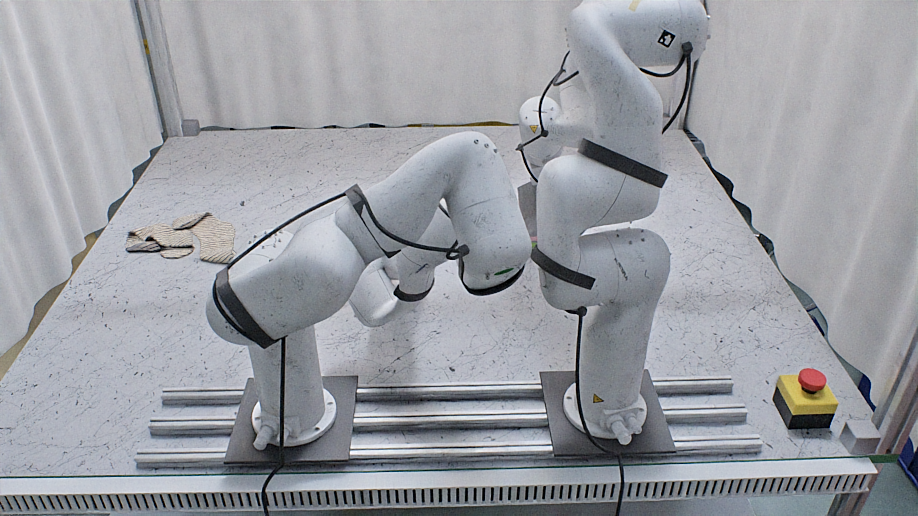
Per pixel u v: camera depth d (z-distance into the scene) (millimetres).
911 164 1088
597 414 1104
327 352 1308
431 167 866
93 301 1431
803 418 1139
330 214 909
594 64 892
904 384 1035
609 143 918
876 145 1207
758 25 1646
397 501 1089
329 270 848
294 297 860
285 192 1794
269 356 1016
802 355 1298
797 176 1460
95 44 1642
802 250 1436
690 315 1394
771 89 1587
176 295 1448
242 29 1965
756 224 1645
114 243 1605
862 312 1230
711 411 1158
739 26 1719
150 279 1493
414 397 1206
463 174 889
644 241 971
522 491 1080
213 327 910
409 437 1143
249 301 876
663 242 985
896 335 1135
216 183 1834
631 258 958
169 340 1334
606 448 1089
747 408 1192
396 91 2062
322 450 1086
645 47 919
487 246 876
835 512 1229
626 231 986
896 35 1142
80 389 1229
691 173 1875
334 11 1933
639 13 911
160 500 1070
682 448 1102
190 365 1279
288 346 1013
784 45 1527
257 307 877
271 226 1663
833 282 1354
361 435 1146
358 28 1986
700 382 1213
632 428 1085
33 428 1155
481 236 879
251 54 2002
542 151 1335
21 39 1368
